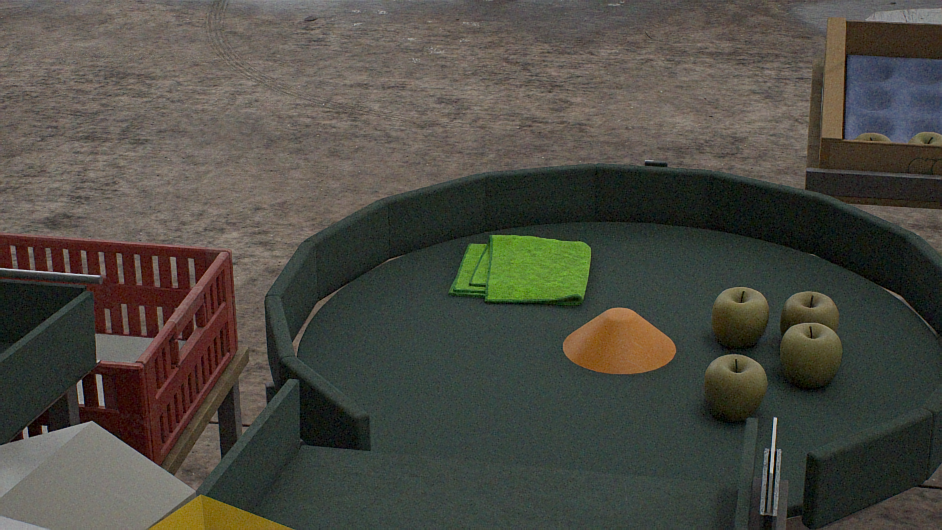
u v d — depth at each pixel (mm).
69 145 5175
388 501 1911
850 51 3200
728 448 2135
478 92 5562
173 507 1434
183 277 2784
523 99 5498
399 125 5299
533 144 5144
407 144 5154
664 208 2753
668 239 2698
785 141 5144
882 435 2002
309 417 2147
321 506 1896
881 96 3106
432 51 5944
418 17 6299
